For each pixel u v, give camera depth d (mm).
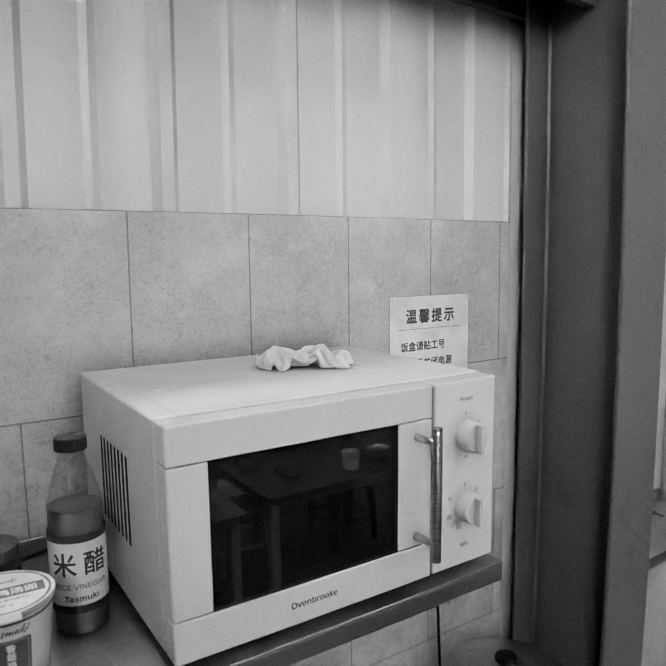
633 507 1336
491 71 1393
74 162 945
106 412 804
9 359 889
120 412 748
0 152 879
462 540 869
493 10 1341
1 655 588
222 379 852
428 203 1328
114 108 969
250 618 696
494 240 1394
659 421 1837
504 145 1435
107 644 718
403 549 811
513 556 1586
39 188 922
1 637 585
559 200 1429
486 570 893
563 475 1475
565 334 1443
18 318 891
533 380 1487
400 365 946
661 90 1255
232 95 1070
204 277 1037
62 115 930
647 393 1323
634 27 1189
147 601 718
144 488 691
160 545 666
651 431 1346
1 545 744
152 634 738
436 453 769
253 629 699
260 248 1087
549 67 1419
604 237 1344
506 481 1544
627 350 1268
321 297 1163
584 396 1413
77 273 929
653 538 1606
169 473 630
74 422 946
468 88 1352
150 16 979
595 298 1373
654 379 1333
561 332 1452
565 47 1384
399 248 1251
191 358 1038
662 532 1640
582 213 1383
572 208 1403
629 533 1337
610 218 1329
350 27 1186
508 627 1603
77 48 932
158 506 661
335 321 1185
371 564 784
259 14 1084
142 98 991
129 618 771
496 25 1389
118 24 960
